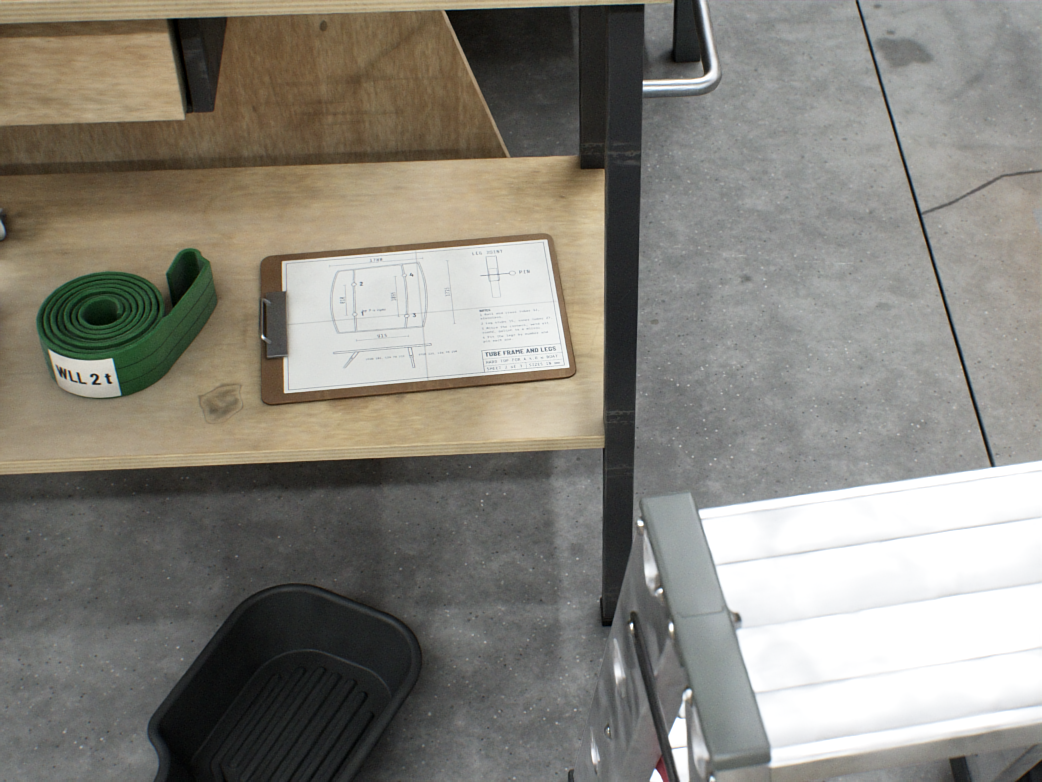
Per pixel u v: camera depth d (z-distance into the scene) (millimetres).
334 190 2135
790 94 2784
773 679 1091
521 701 1989
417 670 1925
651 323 2419
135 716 1971
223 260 2046
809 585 1142
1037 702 1081
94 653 2030
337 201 2121
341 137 2214
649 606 1202
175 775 1850
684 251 2522
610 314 1742
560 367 1923
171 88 1553
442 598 2089
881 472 2232
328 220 2097
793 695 1083
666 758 1187
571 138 2702
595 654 2035
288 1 1462
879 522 1179
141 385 1894
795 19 2928
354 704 1978
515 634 2053
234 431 1859
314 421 1870
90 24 1505
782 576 1147
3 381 1907
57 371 1879
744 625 1119
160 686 2000
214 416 1874
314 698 1988
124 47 1522
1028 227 2565
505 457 2245
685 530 1148
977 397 2325
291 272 2027
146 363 1882
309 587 2001
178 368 1923
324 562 2125
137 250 2057
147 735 1954
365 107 2186
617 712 1434
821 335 2405
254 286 2015
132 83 1547
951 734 1064
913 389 2335
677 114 2746
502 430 1863
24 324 1969
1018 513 1185
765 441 2268
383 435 1856
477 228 2089
